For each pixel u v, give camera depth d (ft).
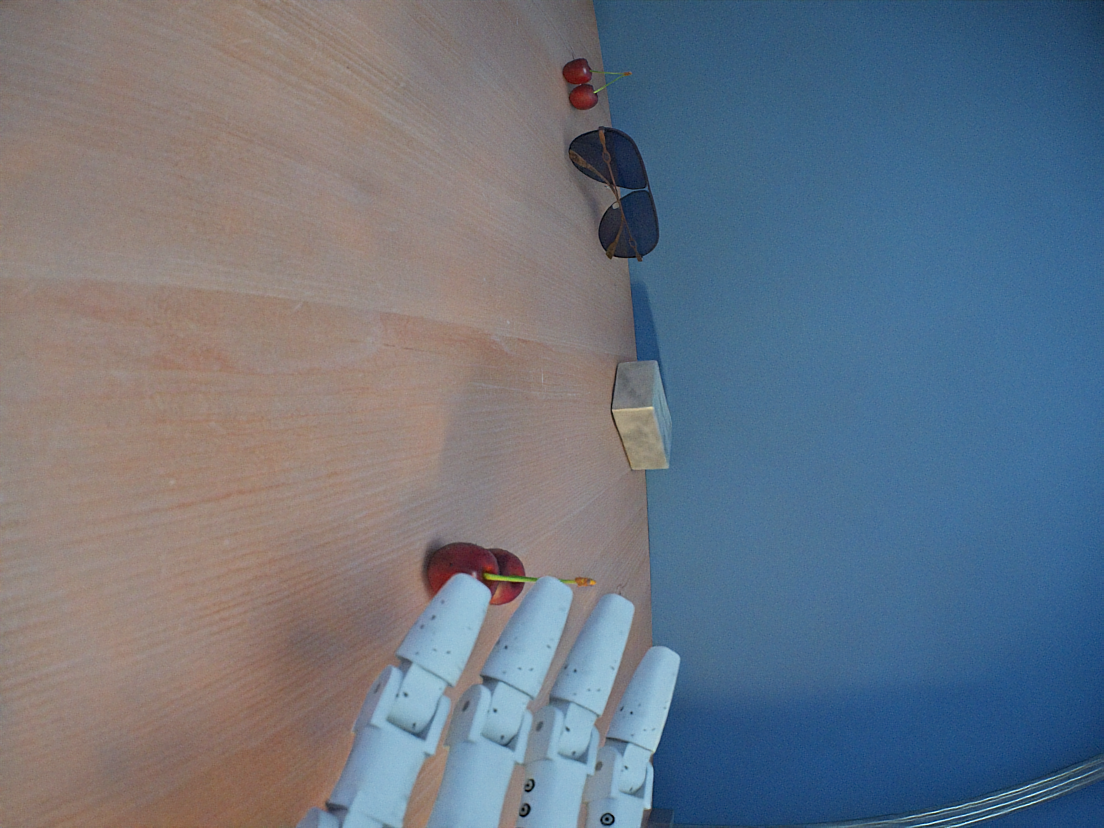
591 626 0.408
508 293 0.919
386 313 0.587
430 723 0.283
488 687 0.340
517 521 0.894
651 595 2.036
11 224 0.169
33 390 0.200
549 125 1.200
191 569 0.315
